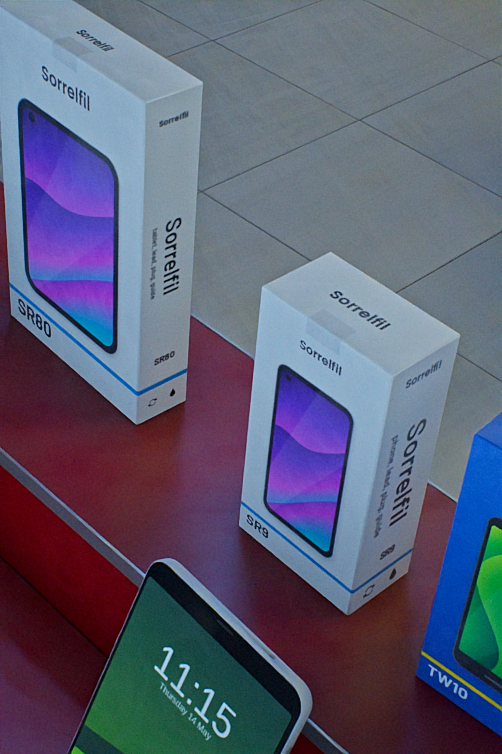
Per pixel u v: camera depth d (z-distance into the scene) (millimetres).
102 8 3115
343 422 653
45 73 744
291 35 3080
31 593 847
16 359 867
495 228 2517
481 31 3169
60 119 751
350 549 693
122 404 829
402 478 678
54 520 788
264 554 752
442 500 796
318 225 2480
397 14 3208
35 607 838
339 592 718
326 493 689
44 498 783
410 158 2692
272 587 734
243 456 812
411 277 2374
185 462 805
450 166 2680
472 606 638
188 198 744
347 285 662
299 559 734
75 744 684
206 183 2564
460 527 618
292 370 666
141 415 823
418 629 719
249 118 2769
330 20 3155
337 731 665
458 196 2594
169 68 711
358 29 3129
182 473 797
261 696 600
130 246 747
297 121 2775
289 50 3021
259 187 2567
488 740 668
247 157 2649
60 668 804
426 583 744
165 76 704
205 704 623
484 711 669
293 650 702
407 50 3063
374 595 732
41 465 794
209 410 842
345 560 701
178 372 825
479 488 598
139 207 724
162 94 689
